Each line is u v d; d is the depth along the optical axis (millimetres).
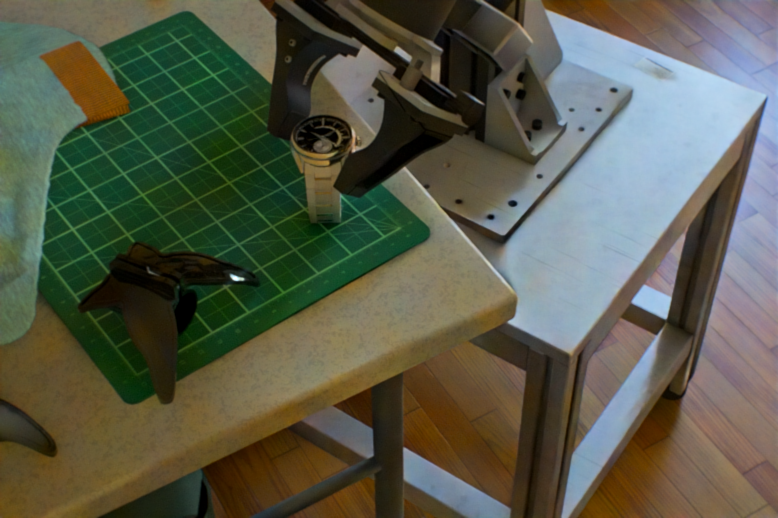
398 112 721
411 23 726
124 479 675
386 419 870
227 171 834
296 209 809
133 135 859
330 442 1406
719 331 1674
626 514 1486
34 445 674
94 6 965
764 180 1869
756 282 1732
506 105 1162
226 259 780
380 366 730
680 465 1532
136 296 714
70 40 932
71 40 932
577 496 1343
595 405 1594
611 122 1243
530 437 1157
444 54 1169
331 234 793
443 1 729
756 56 2069
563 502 1263
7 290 764
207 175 831
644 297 1532
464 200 1157
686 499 1499
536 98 1209
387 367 735
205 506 1360
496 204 1153
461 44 1146
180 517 1262
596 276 1105
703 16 2144
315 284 765
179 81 898
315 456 1547
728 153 1224
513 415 1586
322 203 763
